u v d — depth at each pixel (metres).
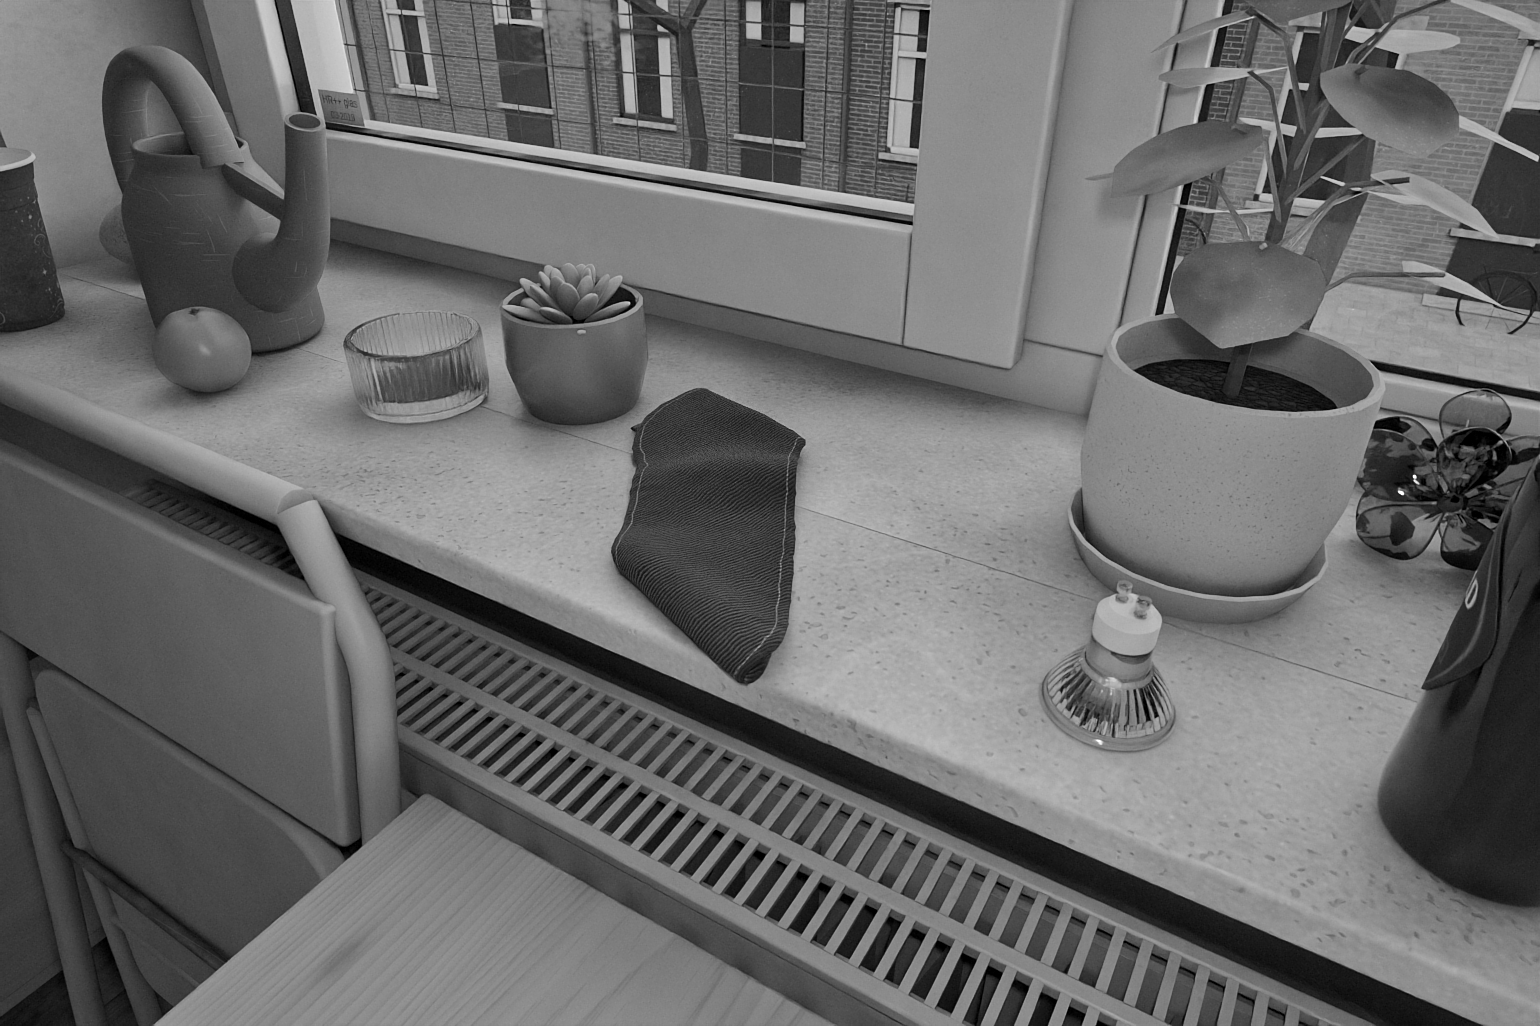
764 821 0.517
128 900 0.755
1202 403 0.370
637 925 0.440
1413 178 0.366
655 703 0.591
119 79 0.636
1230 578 0.403
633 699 0.593
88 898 1.113
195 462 0.513
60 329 0.690
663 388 0.615
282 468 0.525
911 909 0.471
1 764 0.991
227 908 0.677
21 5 0.733
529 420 0.576
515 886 0.457
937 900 0.514
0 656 0.723
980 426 0.573
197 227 0.608
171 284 0.631
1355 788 0.341
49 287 0.691
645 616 0.420
